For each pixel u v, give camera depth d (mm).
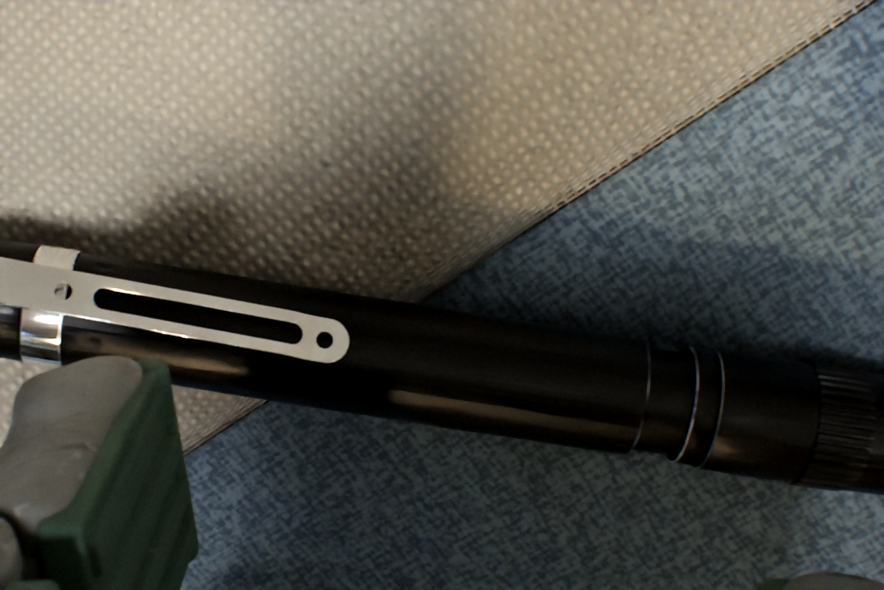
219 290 173
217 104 177
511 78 172
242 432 197
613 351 173
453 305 186
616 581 199
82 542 108
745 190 176
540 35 170
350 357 171
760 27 167
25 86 179
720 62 169
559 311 185
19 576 105
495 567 200
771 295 181
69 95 179
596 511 195
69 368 132
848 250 177
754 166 175
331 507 200
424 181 178
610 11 168
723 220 178
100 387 126
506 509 197
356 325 172
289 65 174
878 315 180
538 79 172
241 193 181
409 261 183
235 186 181
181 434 196
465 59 172
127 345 172
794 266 179
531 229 181
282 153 179
